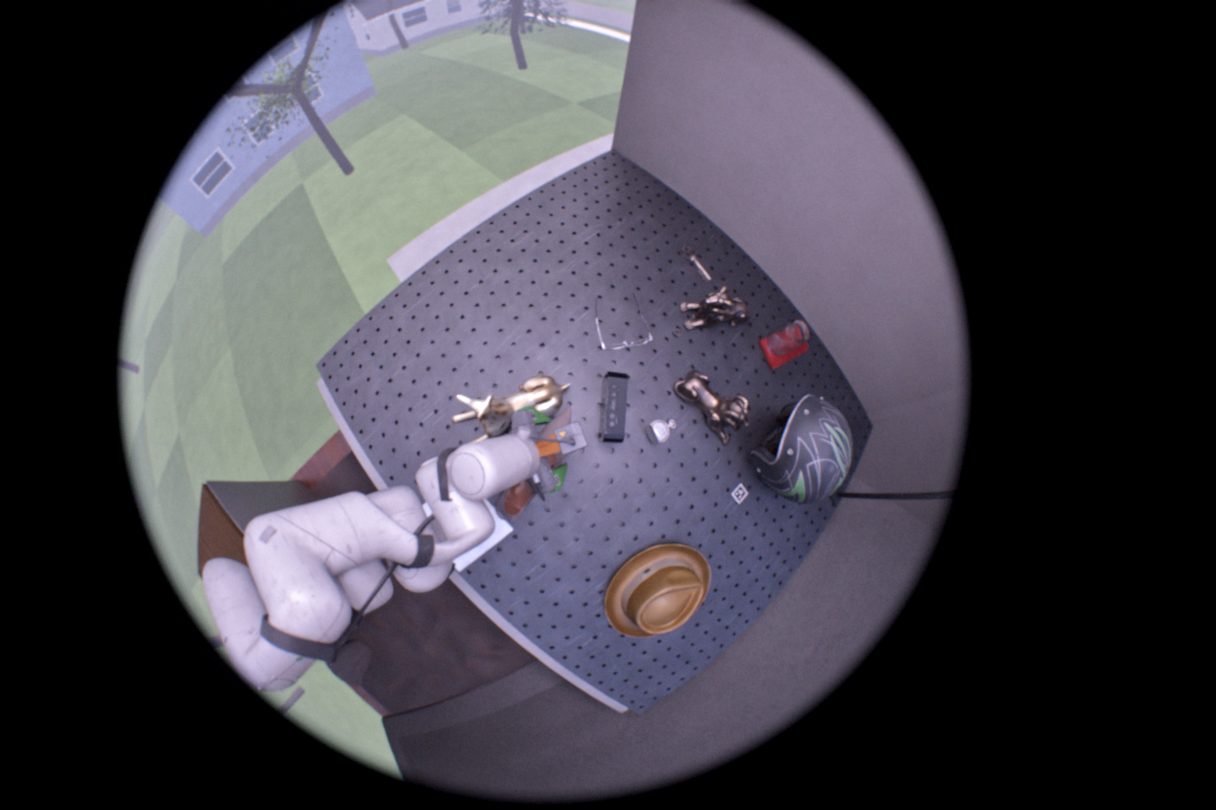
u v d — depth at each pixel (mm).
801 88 375
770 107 517
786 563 632
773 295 830
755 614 598
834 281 751
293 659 126
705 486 703
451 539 359
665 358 782
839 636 573
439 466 392
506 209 901
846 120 332
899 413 674
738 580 633
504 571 663
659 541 674
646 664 582
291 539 200
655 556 664
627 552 670
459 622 1344
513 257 856
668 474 714
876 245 510
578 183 928
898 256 447
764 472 626
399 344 799
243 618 130
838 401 743
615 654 596
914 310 468
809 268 825
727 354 783
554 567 665
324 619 161
